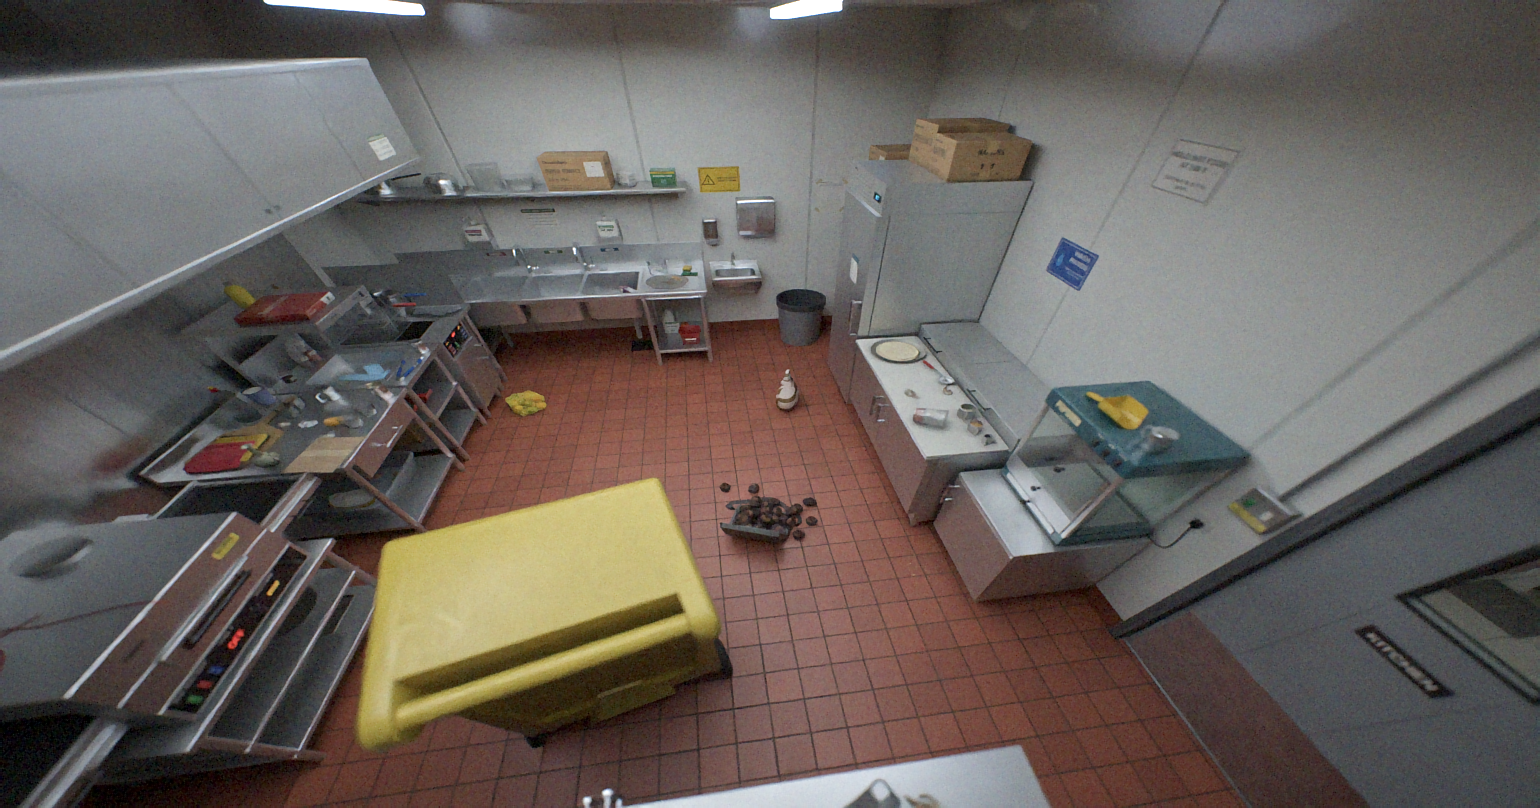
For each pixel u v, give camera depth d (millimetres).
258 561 1857
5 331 1090
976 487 2374
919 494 2649
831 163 3838
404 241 3886
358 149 2335
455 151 3444
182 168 1516
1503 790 1244
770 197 3941
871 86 3460
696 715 2177
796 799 1300
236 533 1790
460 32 2957
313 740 2092
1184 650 2115
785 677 2308
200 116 1594
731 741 2097
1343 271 1395
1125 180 2058
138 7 2438
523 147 3479
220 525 1750
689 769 2016
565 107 3324
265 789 1956
